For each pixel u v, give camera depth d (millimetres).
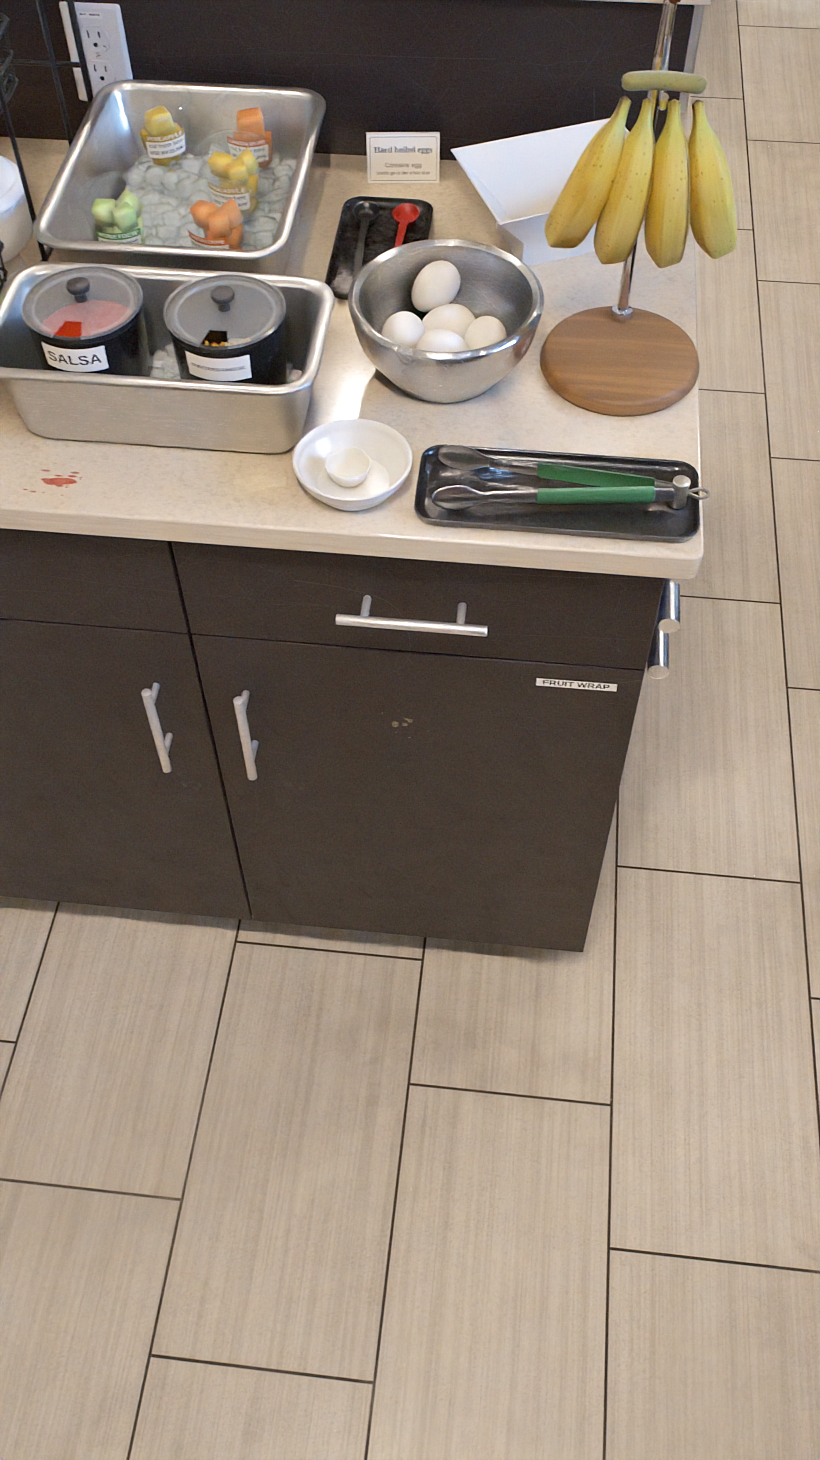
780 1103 1870
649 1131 1848
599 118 1523
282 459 1280
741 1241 1760
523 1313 1710
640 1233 1767
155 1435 1632
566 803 1588
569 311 1411
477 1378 1665
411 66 1499
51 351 1221
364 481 1254
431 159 1541
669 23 1076
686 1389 1655
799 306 2939
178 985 1988
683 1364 1672
